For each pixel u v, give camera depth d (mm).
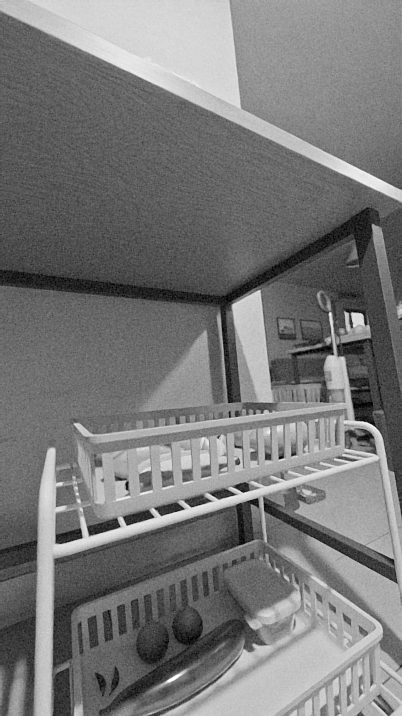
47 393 667
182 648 410
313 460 355
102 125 298
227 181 391
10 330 654
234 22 1450
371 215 468
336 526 865
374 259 457
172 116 293
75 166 349
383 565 444
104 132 306
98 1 928
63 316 712
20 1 216
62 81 254
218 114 296
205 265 651
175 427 264
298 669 370
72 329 717
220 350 917
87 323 737
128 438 242
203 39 1136
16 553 539
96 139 314
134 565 684
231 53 1204
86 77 252
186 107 285
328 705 298
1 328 646
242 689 349
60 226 469
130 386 761
